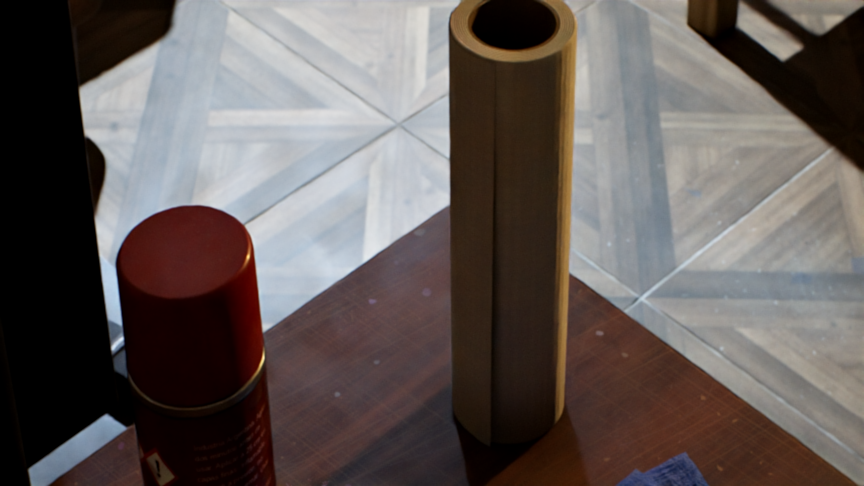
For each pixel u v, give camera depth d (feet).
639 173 8.162
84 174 3.907
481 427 3.375
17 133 3.707
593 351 3.570
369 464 3.363
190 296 2.521
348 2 9.120
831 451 6.993
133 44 8.881
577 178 8.134
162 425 2.655
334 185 8.096
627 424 3.434
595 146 8.297
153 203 8.017
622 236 7.860
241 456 2.717
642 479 3.313
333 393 3.488
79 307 4.081
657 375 3.525
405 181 8.115
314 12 9.058
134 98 8.565
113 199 8.039
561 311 3.278
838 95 8.600
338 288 3.694
